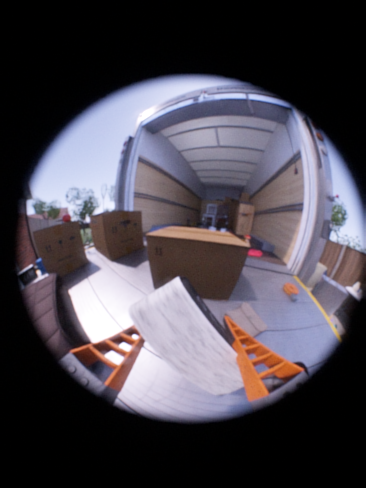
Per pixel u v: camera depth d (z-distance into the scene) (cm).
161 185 143.4
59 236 15.9
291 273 44.7
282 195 68.8
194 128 70.1
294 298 21.7
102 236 40.1
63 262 19.0
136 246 65.4
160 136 81.0
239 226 204.8
